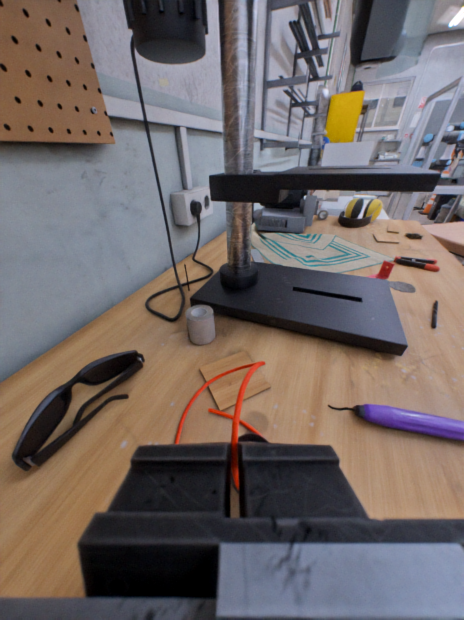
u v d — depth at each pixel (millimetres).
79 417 238
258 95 907
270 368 299
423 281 480
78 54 295
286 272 469
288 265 543
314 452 57
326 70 2392
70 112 301
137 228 477
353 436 225
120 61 368
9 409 262
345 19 2970
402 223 853
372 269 535
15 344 318
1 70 235
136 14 248
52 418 236
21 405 265
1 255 283
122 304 442
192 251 699
